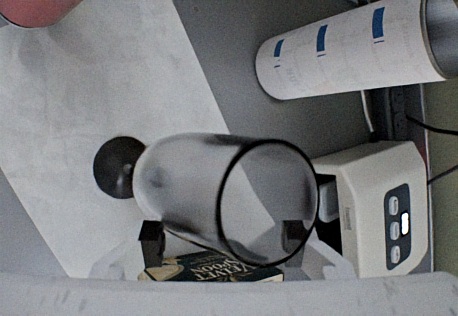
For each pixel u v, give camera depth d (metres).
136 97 0.325
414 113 0.528
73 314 0.111
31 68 0.274
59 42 0.285
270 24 0.408
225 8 0.374
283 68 0.356
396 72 0.263
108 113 0.311
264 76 0.385
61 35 0.285
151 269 0.313
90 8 0.297
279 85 0.376
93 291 0.120
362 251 0.378
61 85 0.288
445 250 0.563
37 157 0.280
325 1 0.458
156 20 0.332
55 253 0.289
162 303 0.118
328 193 0.449
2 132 0.264
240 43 0.386
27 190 0.276
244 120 0.392
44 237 0.284
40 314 0.110
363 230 0.377
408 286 0.123
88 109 0.301
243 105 0.391
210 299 0.120
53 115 0.286
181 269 0.312
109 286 0.123
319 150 0.458
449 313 0.111
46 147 0.283
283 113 0.422
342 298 0.120
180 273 0.303
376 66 0.271
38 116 0.279
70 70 0.291
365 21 0.268
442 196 0.551
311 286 0.126
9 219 0.269
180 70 0.348
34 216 0.279
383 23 0.252
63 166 0.292
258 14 0.398
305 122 0.442
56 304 0.114
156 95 0.335
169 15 0.338
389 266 0.410
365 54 0.272
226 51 0.377
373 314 0.113
